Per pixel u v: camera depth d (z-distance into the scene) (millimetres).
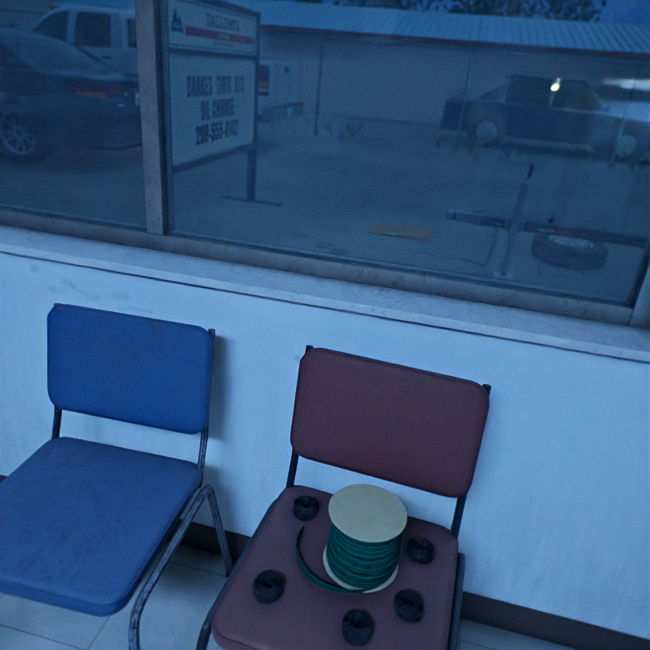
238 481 1580
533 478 1353
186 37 3978
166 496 1267
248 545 1213
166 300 1399
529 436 1311
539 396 1266
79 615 1493
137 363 1319
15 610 1493
